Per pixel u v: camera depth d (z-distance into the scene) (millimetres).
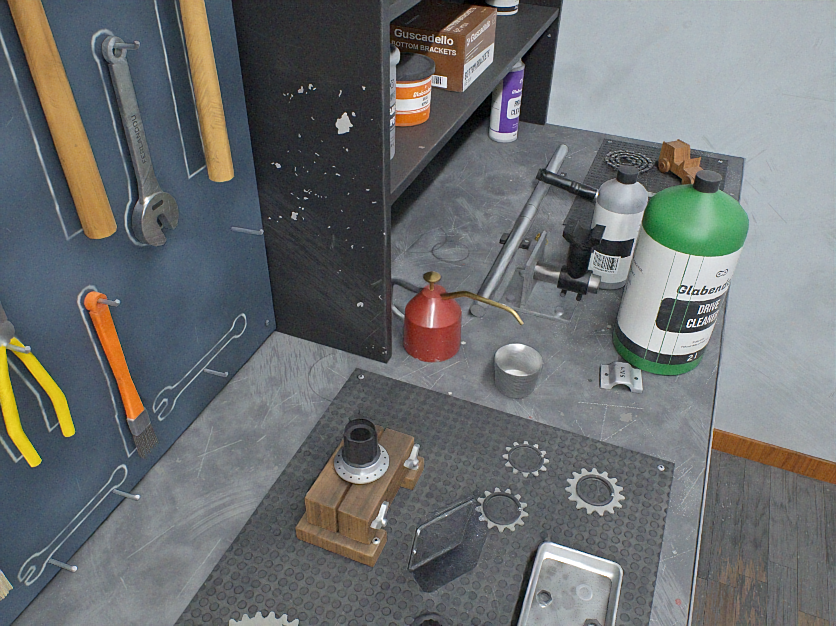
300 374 965
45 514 682
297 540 762
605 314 1080
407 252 1200
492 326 1052
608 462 853
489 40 1152
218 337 885
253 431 884
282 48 761
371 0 694
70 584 722
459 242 1227
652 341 947
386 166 803
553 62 1520
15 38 529
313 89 775
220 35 745
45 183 586
